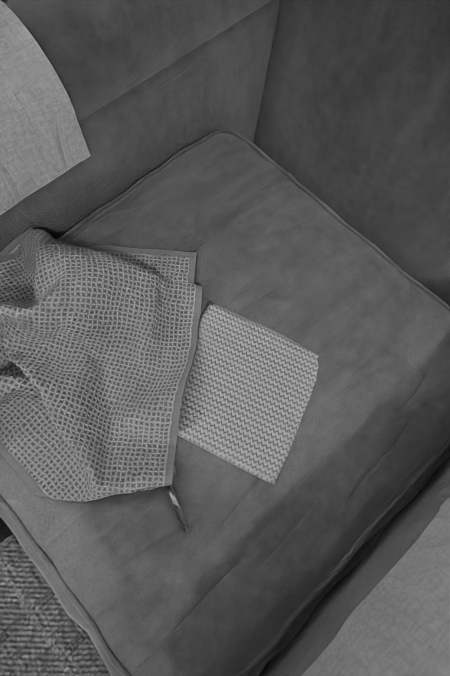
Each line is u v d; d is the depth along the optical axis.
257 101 0.686
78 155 0.511
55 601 0.513
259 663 0.411
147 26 0.471
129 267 0.484
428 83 0.486
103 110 0.502
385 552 0.428
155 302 0.492
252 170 0.598
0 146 0.437
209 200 0.574
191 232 0.557
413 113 0.517
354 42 0.521
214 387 0.480
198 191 0.580
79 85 0.458
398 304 0.528
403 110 0.525
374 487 0.454
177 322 0.511
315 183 0.694
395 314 0.521
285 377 0.485
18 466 0.457
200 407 0.473
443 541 0.337
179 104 0.575
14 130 0.437
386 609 0.320
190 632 0.408
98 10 0.445
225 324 0.506
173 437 0.464
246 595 0.418
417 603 0.296
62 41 0.435
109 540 0.436
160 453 0.455
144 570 0.426
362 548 0.447
